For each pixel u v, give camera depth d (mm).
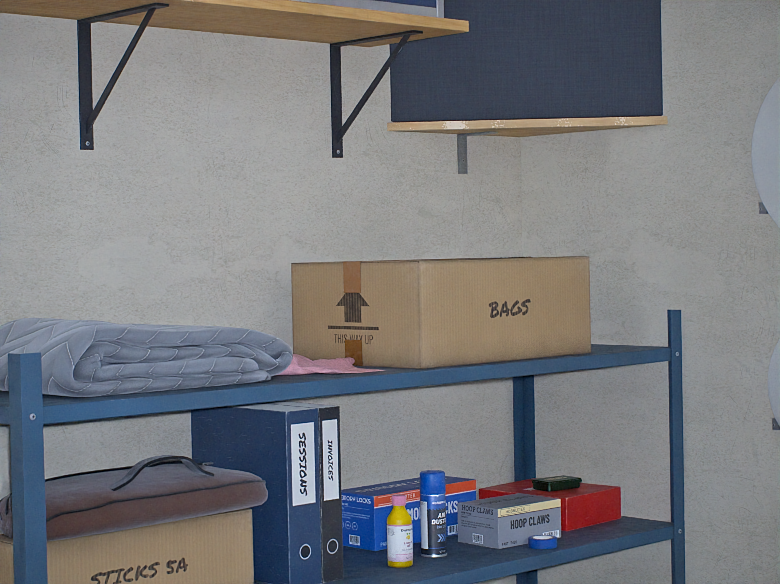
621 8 3508
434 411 3629
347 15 3045
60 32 2965
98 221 3023
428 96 3528
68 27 2977
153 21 3029
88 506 2508
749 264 3365
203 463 2875
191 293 3170
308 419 2904
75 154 2988
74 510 2488
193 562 2714
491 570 3061
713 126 3419
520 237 3822
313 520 2913
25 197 2917
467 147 3698
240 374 2728
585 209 3683
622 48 3511
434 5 3219
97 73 3020
